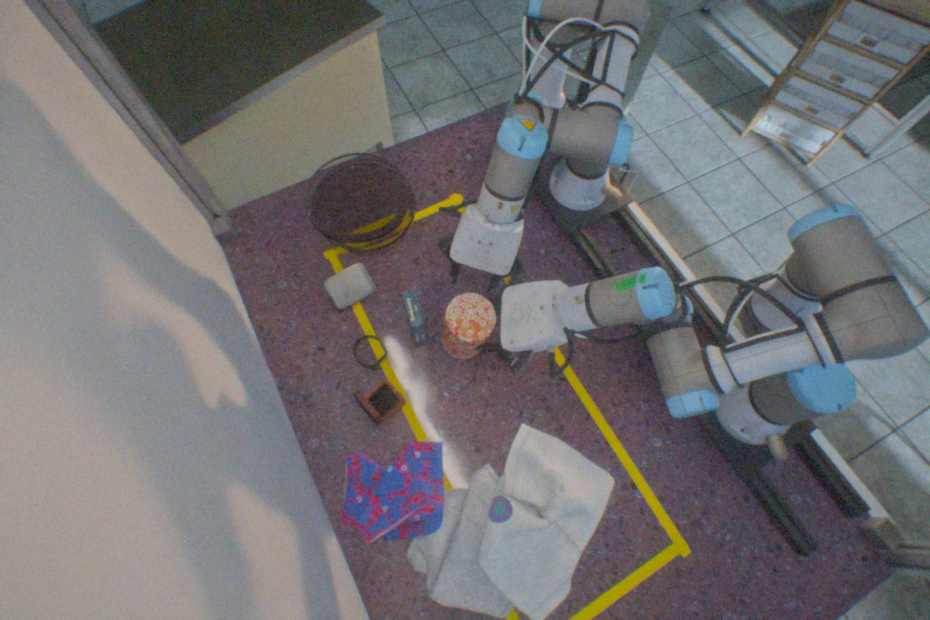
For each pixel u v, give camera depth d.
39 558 0.234
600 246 1.052
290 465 0.736
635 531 0.819
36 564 0.231
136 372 0.410
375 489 0.817
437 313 0.971
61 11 0.594
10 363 0.275
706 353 0.607
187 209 0.873
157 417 0.409
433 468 0.845
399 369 0.920
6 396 0.261
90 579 0.257
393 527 0.786
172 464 0.396
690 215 2.190
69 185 0.455
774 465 0.874
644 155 2.325
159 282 0.564
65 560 0.248
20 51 0.494
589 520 0.809
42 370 0.298
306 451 0.851
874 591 1.591
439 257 1.024
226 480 0.483
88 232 0.447
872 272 0.517
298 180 1.537
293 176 1.509
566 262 1.032
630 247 1.055
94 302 0.398
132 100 0.721
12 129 0.403
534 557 0.785
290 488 0.679
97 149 0.572
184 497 0.389
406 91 2.435
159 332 0.496
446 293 0.990
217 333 0.694
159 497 0.355
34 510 0.244
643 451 0.876
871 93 1.955
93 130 0.590
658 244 1.025
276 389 0.888
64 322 0.344
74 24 0.611
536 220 1.073
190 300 0.644
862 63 1.891
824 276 0.546
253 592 0.426
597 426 0.891
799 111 2.157
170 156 0.839
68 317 0.352
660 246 1.023
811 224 0.561
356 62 1.383
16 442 0.253
